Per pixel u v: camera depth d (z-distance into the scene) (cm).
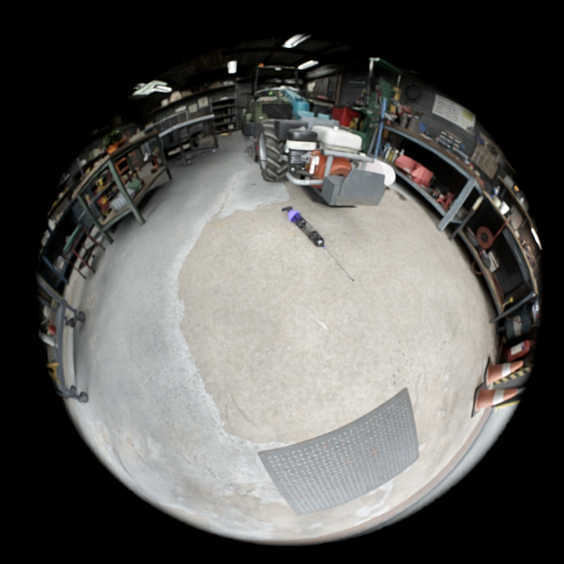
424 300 69.3
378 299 68.2
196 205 97.9
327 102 159.3
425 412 40.8
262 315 62.5
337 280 71.7
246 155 159.2
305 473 31.7
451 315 65.4
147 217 95.5
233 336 57.8
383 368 53.6
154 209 100.9
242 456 34.9
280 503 20.4
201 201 100.3
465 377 45.0
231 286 67.6
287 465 33.9
